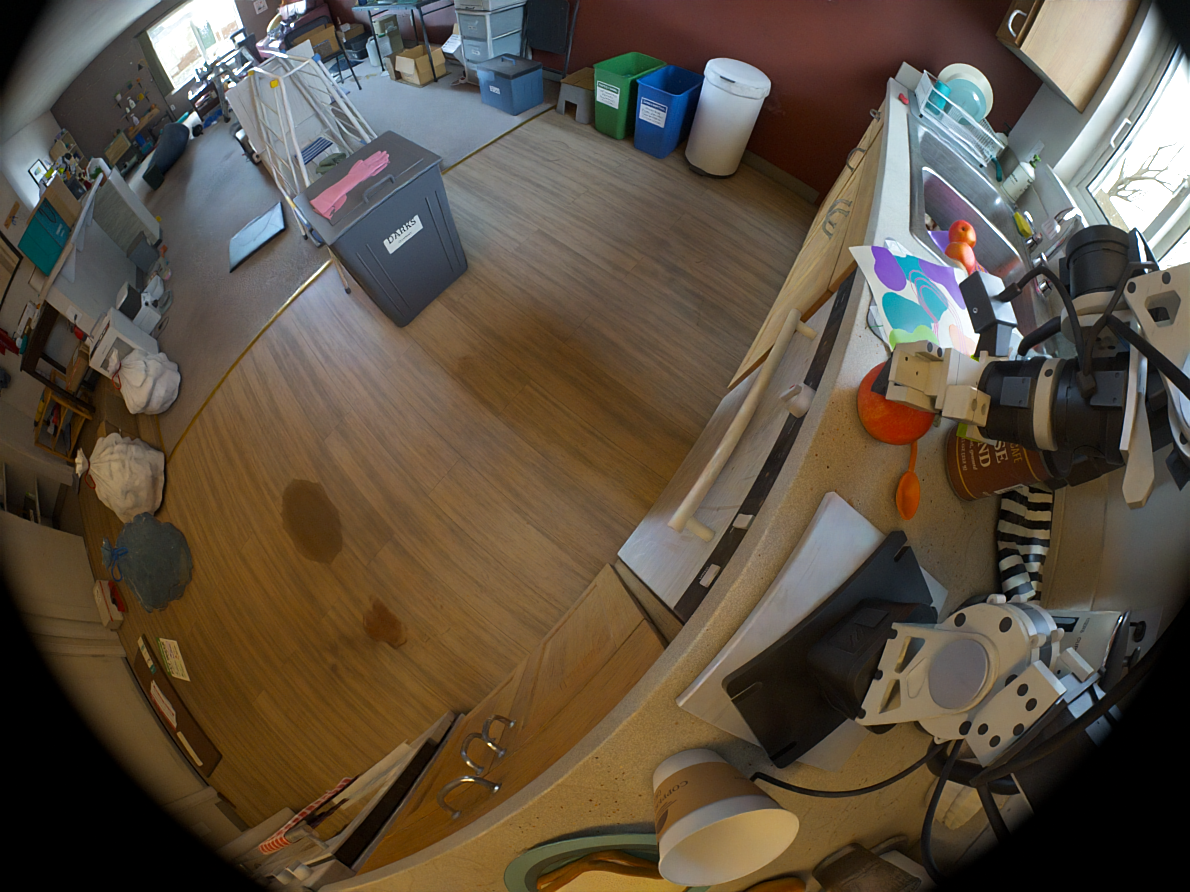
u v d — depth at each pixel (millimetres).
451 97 2177
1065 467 135
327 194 872
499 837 95
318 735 506
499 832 99
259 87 840
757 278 1536
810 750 139
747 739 154
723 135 1596
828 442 290
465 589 918
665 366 1314
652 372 1301
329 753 471
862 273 409
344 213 847
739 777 111
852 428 297
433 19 2373
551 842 97
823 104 1391
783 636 199
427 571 929
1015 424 124
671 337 1371
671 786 117
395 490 1040
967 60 716
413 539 972
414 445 1118
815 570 226
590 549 1012
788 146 1700
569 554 1001
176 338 1175
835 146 1511
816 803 103
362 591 859
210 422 1022
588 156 1856
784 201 1816
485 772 247
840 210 825
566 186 1727
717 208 1728
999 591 193
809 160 1675
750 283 1519
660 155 1861
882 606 174
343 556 904
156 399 869
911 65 938
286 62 881
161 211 1690
